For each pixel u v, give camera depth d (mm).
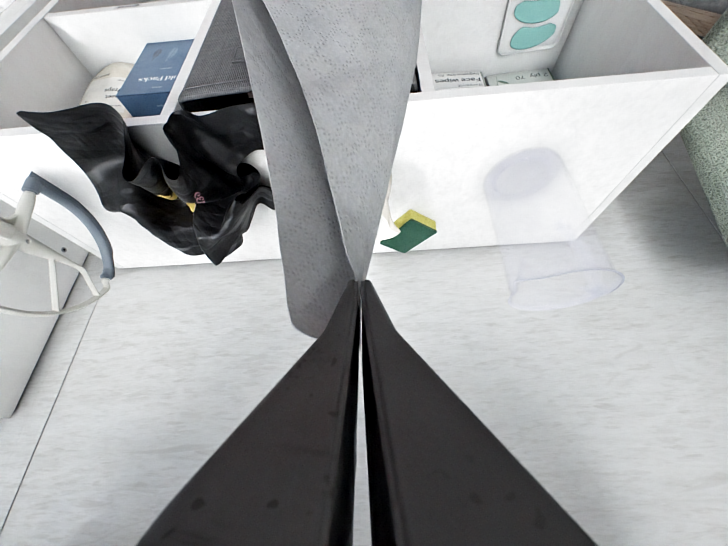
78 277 618
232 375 503
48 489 446
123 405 494
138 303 580
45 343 546
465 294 540
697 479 397
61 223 480
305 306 93
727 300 501
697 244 552
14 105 439
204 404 485
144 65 485
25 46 458
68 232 501
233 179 399
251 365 509
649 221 582
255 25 155
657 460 409
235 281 587
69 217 467
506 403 454
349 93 120
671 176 627
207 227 389
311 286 101
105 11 480
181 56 491
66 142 324
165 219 404
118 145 350
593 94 316
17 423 493
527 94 314
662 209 592
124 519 422
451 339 505
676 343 476
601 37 452
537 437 431
